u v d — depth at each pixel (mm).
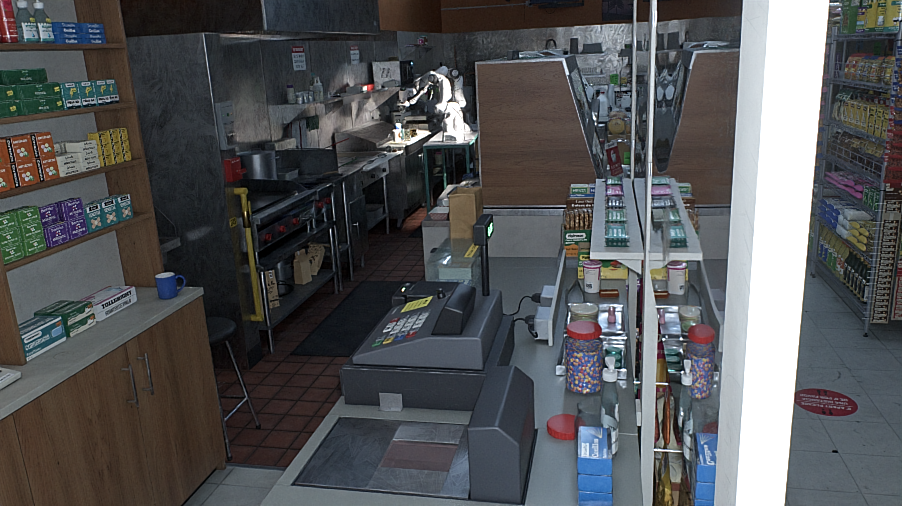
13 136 2377
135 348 2655
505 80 3793
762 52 429
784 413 475
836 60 5236
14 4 2550
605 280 2733
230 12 3942
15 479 2118
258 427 3675
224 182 4077
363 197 6226
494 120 3863
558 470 1526
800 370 4024
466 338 1762
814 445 3286
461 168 11473
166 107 4014
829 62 5161
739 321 494
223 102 4009
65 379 2308
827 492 2946
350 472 1555
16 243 2354
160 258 3085
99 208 2741
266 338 4871
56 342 2520
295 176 5777
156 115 4040
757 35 444
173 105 4002
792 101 422
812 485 2997
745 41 482
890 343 4312
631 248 1765
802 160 430
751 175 458
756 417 480
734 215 517
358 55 8294
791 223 441
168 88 3980
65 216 2575
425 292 2254
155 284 3118
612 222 1945
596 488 1380
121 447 2583
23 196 2597
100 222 2746
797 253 445
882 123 4193
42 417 2218
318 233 5243
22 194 2593
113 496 2543
